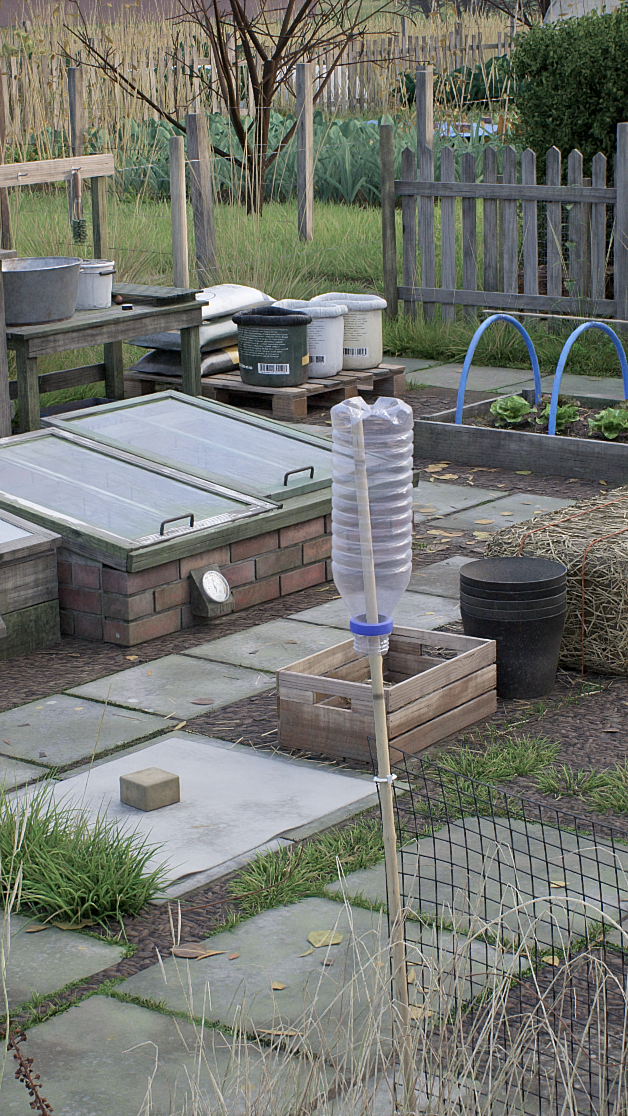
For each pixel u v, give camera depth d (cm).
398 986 199.6
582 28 1355.2
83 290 1005.2
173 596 690.0
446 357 1166.4
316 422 1014.7
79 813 501.5
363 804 545.5
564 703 617.7
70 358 1156.6
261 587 721.0
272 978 452.9
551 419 907.1
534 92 1378.9
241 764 574.8
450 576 749.3
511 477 894.5
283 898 489.6
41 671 658.7
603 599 632.5
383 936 471.2
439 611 708.6
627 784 555.8
